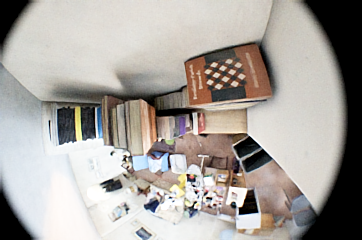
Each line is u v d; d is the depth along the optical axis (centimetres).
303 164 5.3
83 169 222.5
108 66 28.1
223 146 197.3
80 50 16.5
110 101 34.5
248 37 15.0
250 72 17.6
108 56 22.9
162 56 27.3
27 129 19.9
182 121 54.1
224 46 20.8
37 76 16.2
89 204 200.5
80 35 12.1
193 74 27.4
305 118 6.0
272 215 86.1
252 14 8.5
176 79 47.3
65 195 54.9
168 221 194.9
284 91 11.3
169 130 42.6
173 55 27.0
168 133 42.9
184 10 11.4
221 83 22.6
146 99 90.5
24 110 17.5
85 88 42.1
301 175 5.1
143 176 382.3
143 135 24.7
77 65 21.9
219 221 164.2
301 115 7.0
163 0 9.3
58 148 48.5
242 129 52.5
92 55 20.2
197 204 150.5
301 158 6.1
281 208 79.9
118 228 152.3
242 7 8.0
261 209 114.5
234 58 19.7
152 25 15.0
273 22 6.8
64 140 30.8
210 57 23.7
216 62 22.9
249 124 45.5
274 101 16.2
